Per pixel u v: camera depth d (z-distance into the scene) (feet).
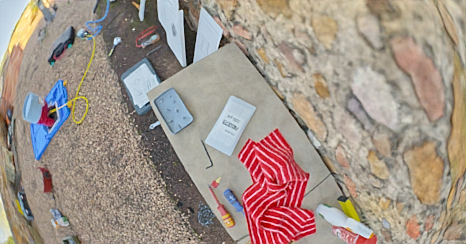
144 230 3.120
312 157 1.895
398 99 0.712
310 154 1.904
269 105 2.047
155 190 3.334
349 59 0.927
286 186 1.679
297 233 1.649
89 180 3.373
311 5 0.911
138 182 3.397
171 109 2.034
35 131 3.480
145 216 3.200
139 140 3.651
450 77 0.286
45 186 2.896
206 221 3.183
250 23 1.740
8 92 3.012
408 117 0.699
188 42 4.190
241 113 1.949
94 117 3.738
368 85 0.873
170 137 1.963
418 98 0.570
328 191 1.793
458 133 0.251
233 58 2.203
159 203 3.287
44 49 4.579
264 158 1.765
